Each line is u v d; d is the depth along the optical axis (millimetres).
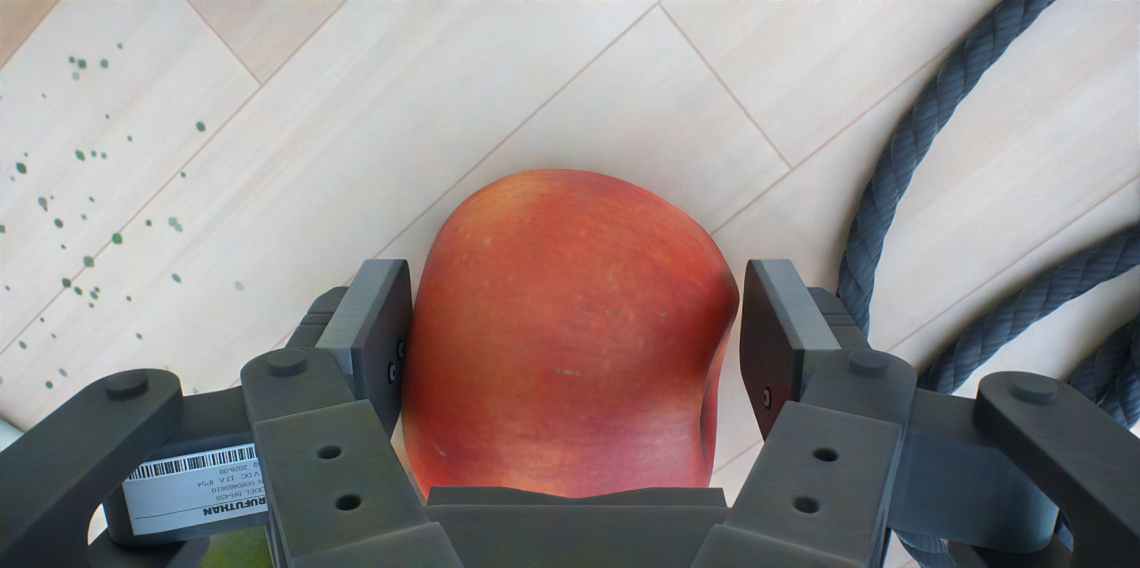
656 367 141
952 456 112
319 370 118
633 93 184
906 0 172
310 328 141
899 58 175
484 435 139
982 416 111
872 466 89
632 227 146
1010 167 178
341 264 203
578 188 151
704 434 167
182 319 212
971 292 185
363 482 87
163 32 195
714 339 148
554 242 142
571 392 137
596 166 189
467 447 140
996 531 113
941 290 186
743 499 84
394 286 148
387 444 93
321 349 124
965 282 185
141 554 116
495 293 139
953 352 183
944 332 188
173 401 113
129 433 105
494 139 191
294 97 195
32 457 100
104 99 201
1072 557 96
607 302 140
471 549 87
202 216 205
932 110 170
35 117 204
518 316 138
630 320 140
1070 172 176
